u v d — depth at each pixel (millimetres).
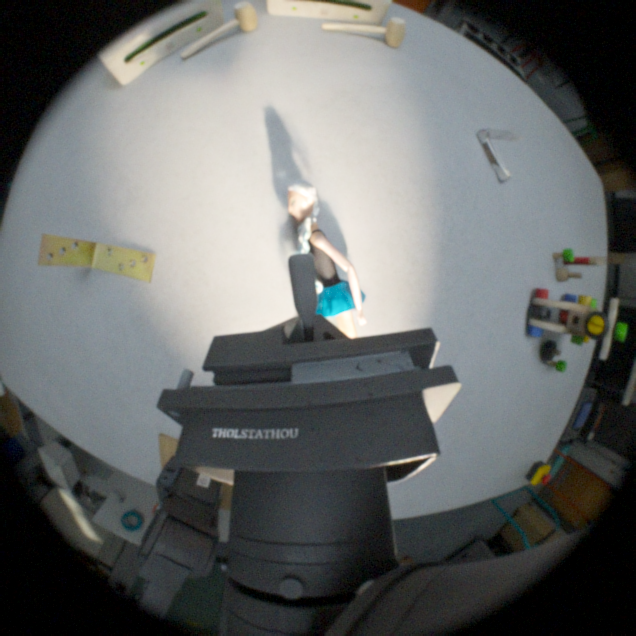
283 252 275
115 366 263
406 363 69
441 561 1840
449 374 60
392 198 282
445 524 1564
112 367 262
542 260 337
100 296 245
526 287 337
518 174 303
